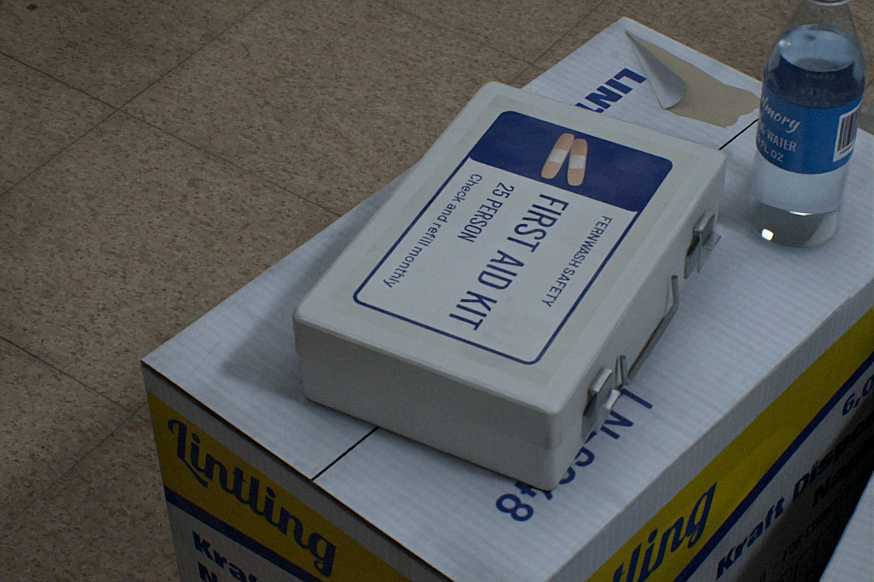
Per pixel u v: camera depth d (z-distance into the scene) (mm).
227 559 1277
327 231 1290
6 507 1553
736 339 1207
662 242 1166
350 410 1160
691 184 1206
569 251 1161
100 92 1960
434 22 2039
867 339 1297
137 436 1608
